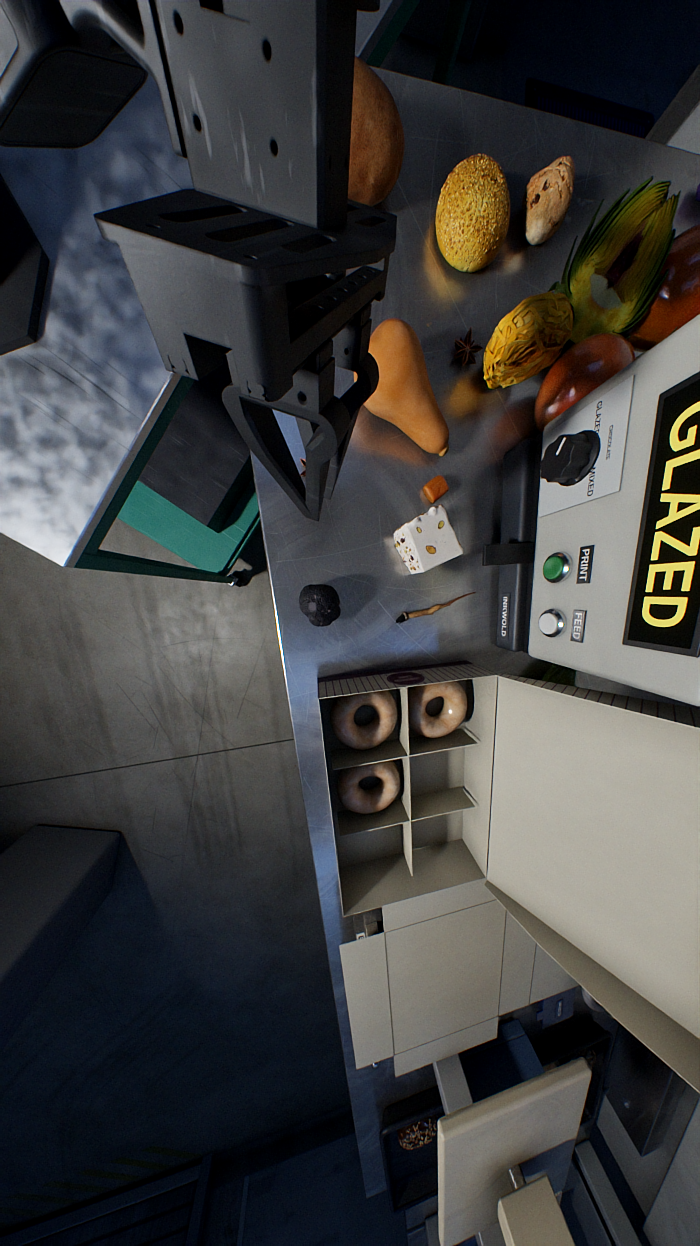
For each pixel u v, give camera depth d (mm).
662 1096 609
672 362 162
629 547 196
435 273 265
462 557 336
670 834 222
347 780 340
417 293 266
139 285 65
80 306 291
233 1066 1733
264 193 82
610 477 201
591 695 231
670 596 175
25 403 300
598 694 232
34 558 965
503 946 450
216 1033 1640
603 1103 847
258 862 1425
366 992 411
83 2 64
